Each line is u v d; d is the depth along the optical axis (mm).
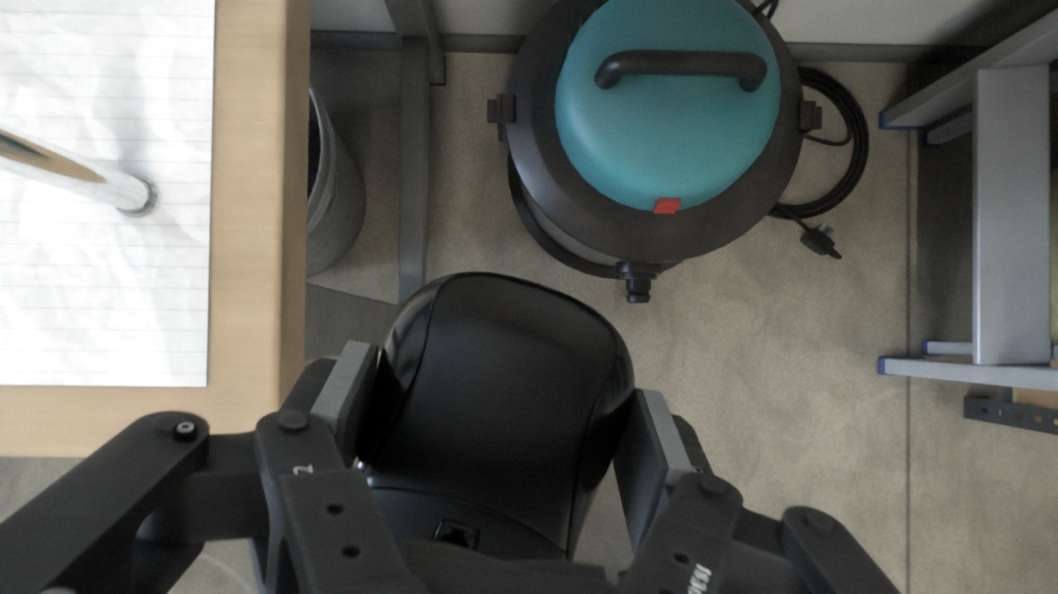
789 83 817
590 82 716
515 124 811
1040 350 902
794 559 126
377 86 1172
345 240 1091
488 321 157
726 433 1177
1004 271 915
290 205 280
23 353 263
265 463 117
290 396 147
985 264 920
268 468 116
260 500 125
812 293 1187
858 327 1188
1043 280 903
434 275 1168
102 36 267
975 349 929
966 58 1177
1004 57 896
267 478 115
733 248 1184
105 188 234
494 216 1173
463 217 1171
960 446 1189
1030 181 910
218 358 266
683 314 1179
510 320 158
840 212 1192
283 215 271
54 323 264
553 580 106
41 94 266
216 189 268
